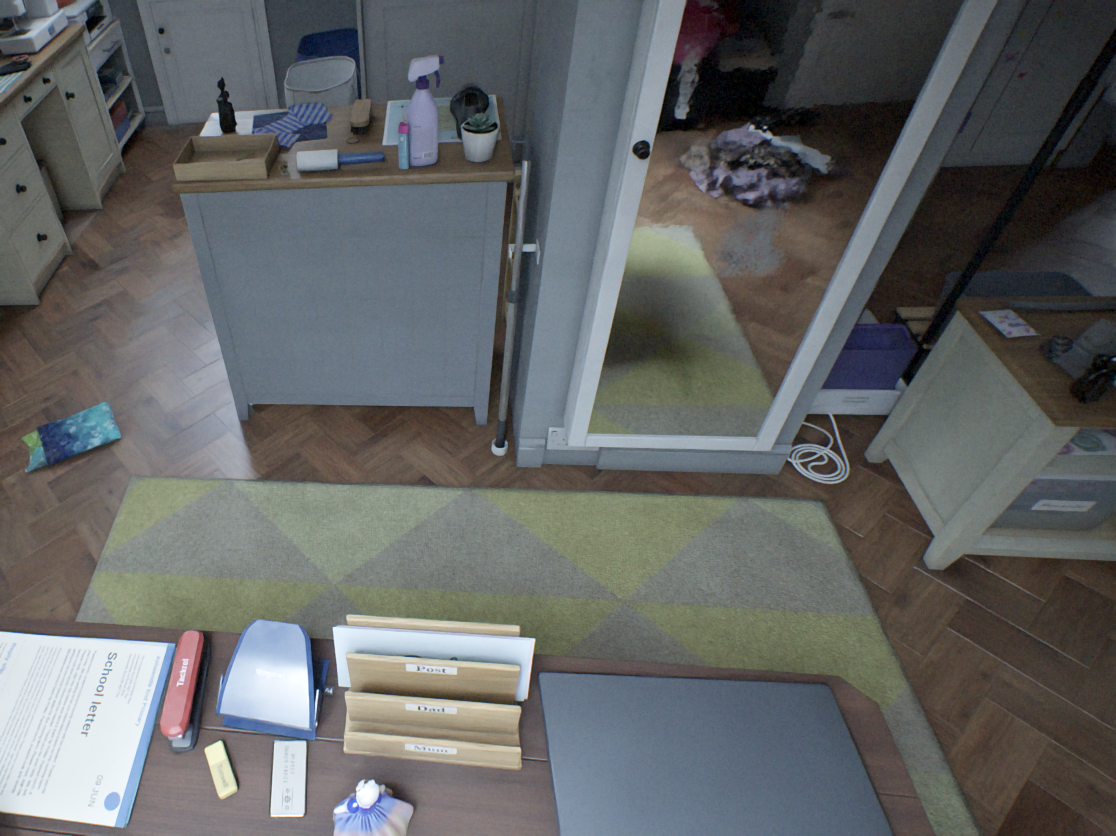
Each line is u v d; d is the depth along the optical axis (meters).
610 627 1.737
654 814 0.732
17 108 2.871
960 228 2.725
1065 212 2.726
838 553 1.811
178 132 4.195
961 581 1.731
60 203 3.614
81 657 0.941
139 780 0.829
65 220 3.563
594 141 1.434
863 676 1.593
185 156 1.851
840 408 2.076
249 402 2.335
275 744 0.838
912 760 1.465
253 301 2.040
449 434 2.253
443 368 2.124
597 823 0.732
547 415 1.985
